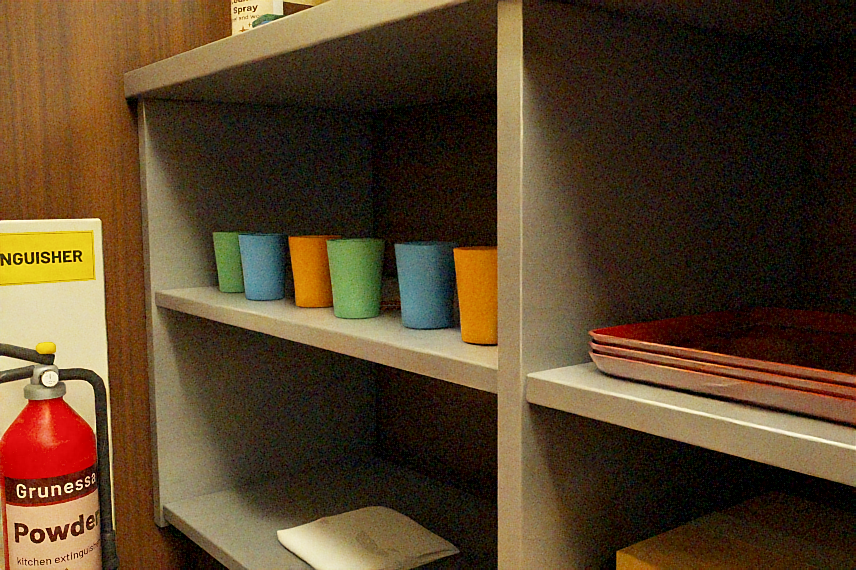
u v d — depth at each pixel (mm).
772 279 950
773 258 948
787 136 948
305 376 1595
